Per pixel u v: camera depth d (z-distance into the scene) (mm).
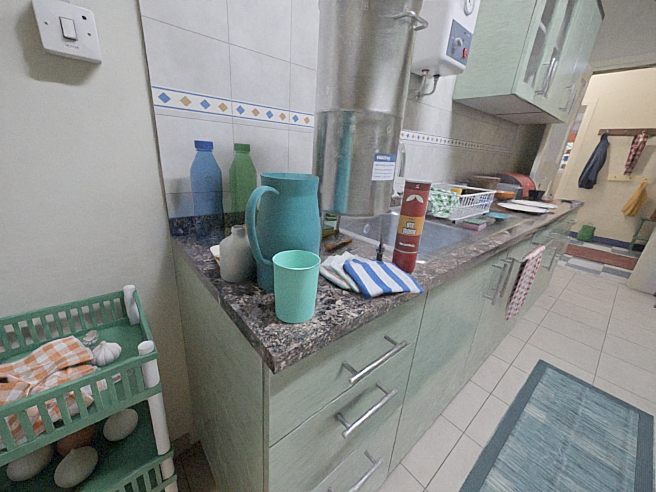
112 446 697
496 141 2107
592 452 1132
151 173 703
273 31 787
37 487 612
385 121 587
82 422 471
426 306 681
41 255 615
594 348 1785
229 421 589
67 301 669
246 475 551
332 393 504
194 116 719
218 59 717
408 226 586
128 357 623
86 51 541
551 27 1348
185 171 744
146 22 607
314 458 532
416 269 649
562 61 1602
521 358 1640
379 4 509
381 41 530
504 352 1680
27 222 585
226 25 707
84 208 638
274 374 358
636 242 3990
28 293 620
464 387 1402
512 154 2463
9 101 523
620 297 2514
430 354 813
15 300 609
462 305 879
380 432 730
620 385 1494
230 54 732
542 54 1384
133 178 681
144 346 510
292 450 472
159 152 696
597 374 1560
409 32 551
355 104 567
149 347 509
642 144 3744
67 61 555
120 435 691
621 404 1369
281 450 450
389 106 580
